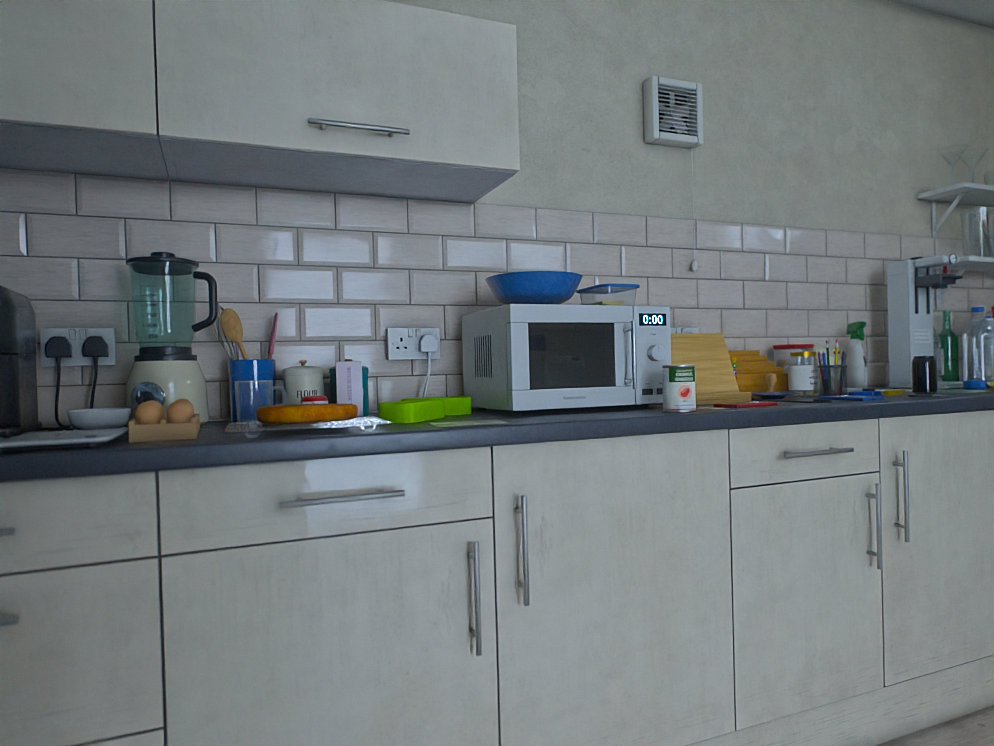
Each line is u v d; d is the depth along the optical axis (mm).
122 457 1083
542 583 1395
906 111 2685
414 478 1289
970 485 1918
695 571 1545
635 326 1640
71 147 1408
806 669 1677
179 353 1489
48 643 1060
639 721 1486
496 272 1999
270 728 1188
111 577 1094
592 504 1441
